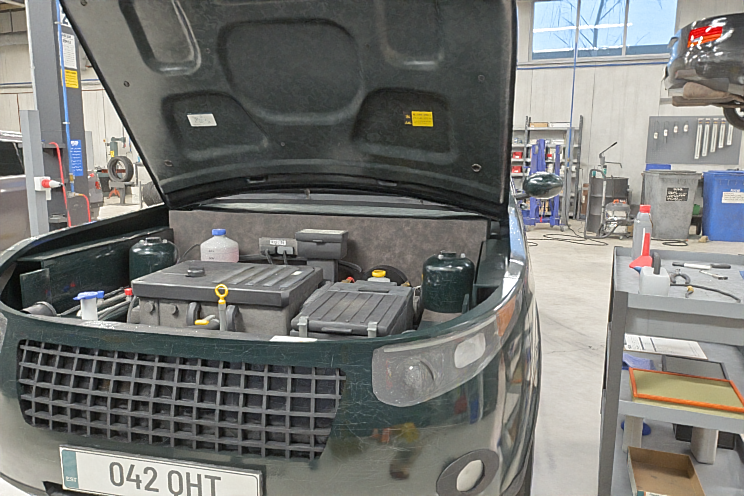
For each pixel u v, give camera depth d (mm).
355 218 2469
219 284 1904
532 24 11279
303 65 2113
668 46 6965
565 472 2389
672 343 2408
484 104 2046
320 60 2084
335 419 1294
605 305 4962
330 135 2311
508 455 1476
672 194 8572
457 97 2052
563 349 3860
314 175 2515
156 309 1950
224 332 1479
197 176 2585
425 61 1994
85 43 2164
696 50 6002
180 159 2530
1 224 5655
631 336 2493
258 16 1970
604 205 9132
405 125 2226
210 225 2623
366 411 1297
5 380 1490
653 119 10637
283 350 1326
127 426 1401
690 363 2126
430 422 1316
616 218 8551
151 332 1474
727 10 9965
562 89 11170
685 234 8671
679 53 6263
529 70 11346
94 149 16005
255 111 2292
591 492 2252
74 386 1437
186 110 2355
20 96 16780
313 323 1550
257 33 2046
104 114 15657
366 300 1752
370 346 1315
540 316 4618
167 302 1934
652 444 2225
